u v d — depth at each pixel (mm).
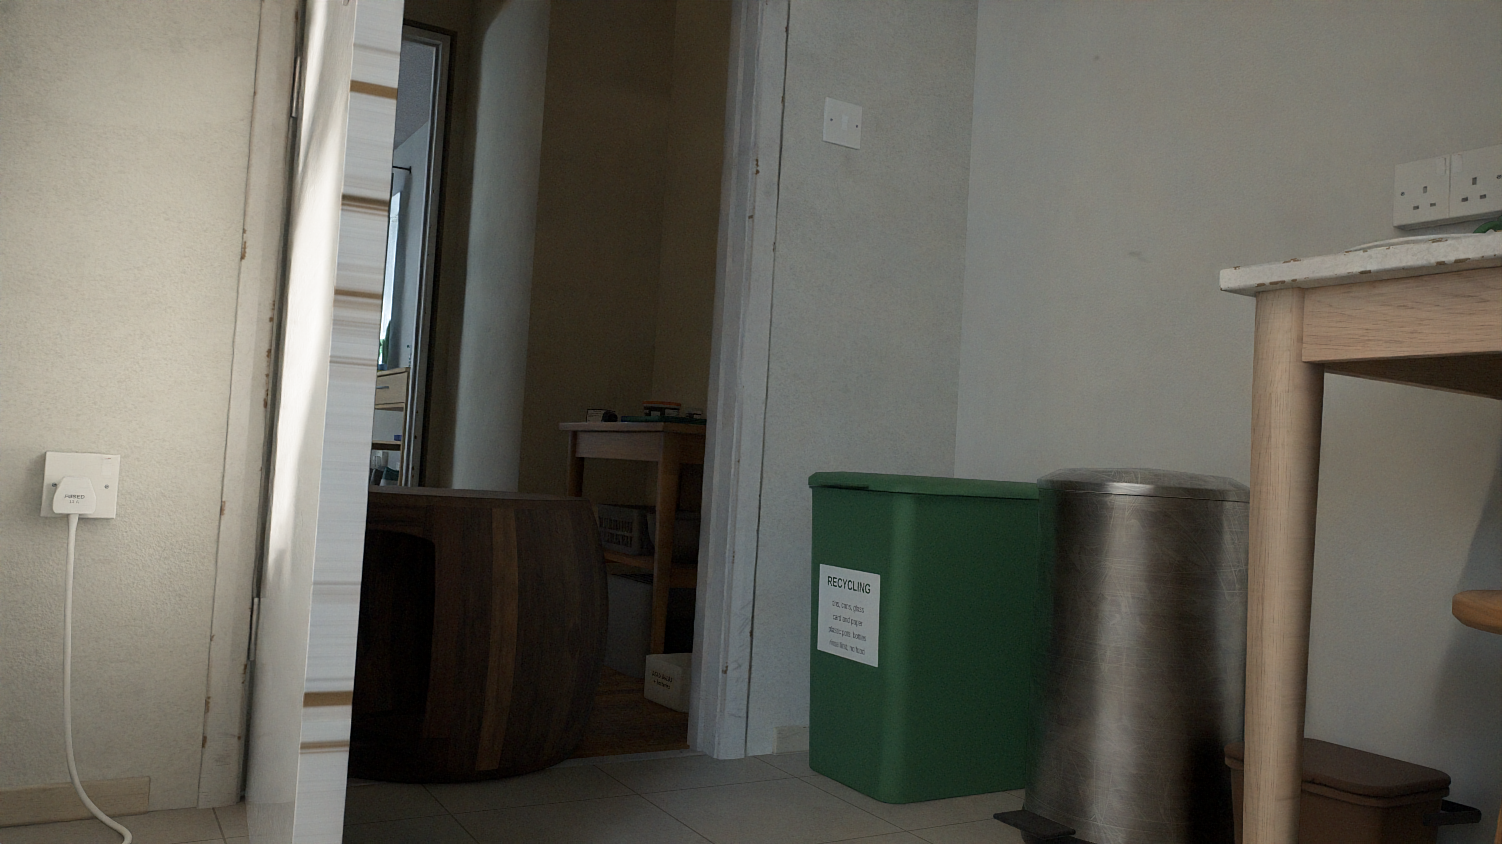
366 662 2168
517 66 3645
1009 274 2224
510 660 1776
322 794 947
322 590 949
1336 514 1614
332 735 951
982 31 2346
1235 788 1455
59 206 1519
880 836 1649
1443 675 1473
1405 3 1582
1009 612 1919
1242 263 1775
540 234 3390
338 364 957
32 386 1502
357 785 1742
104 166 1547
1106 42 2051
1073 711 1580
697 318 3346
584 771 1898
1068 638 1596
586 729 2192
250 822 1461
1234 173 1800
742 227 2085
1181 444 1849
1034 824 1553
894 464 2242
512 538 1806
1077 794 1566
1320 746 1502
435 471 4063
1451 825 1451
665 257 3563
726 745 2032
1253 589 1085
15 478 1492
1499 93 1466
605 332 3496
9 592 1488
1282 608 1058
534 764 1854
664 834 1601
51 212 1515
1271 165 1744
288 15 1661
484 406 3681
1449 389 1235
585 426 2993
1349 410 1608
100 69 1545
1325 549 1624
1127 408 1949
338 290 958
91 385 1537
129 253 1561
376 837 1519
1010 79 2262
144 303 1570
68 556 1478
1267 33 1767
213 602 1607
